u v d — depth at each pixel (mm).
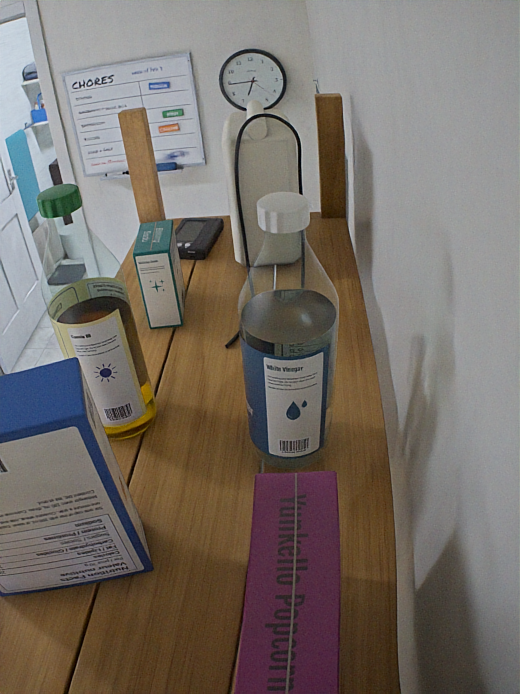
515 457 186
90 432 282
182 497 448
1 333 3031
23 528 317
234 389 558
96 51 1759
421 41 297
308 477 286
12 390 297
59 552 341
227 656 309
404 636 329
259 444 449
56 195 392
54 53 1781
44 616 351
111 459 341
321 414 414
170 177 2032
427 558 312
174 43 1703
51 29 1720
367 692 262
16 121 3511
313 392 393
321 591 222
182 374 591
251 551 251
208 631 330
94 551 349
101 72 1798
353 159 821
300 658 191
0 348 3008
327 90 1204
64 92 1877
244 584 363
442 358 331
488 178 221
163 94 1819
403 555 396
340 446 467
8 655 317
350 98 765
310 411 404
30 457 282
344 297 668
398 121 428
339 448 465
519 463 180
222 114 1842
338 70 883
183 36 1682
